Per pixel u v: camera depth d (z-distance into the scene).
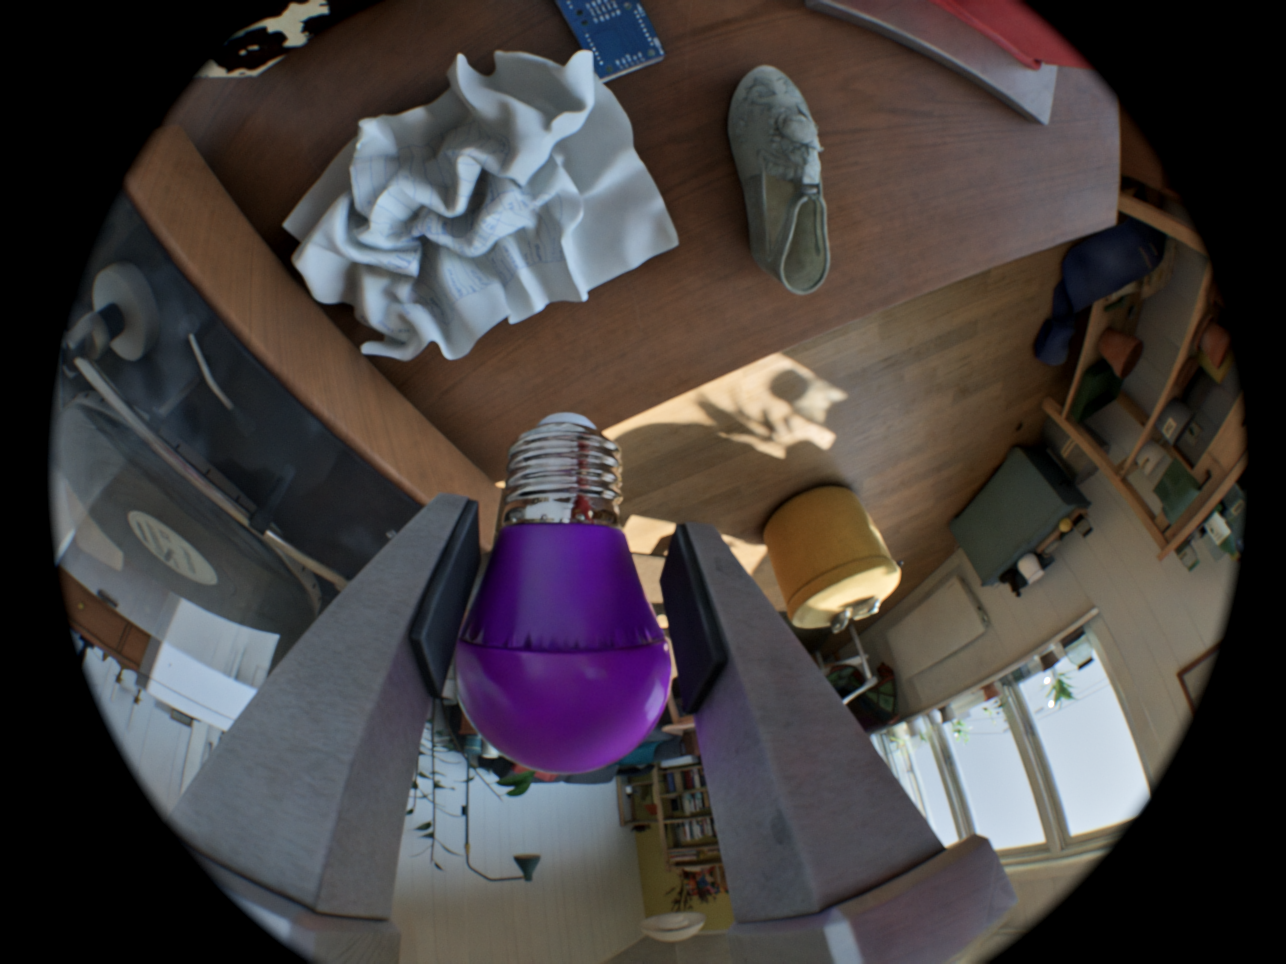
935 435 1.231
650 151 0.155
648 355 0.238
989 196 0.163
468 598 0.065
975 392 1.100
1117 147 0.102
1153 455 0.636
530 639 0.057
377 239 0.141
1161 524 0.609
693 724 1.982
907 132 0.142
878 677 2.543
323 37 0.074
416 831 1.475
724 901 2.360
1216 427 0.448
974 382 1.067
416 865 1.315
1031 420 1.244
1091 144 0.111
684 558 0.067
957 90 0.117
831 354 0.959
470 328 0.174
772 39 0.113
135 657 0.521
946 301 0.852
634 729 0.058
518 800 2.287
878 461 1.290
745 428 1.112
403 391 0.230
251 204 0.121
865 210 0.179
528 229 0.165
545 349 0.226
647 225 0.176
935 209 0.175
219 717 0.513
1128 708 0.729
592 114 0.132
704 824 2.887
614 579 0.068
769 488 1.315
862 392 1.060
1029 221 0.171
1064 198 0.151
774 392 1.031
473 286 0.175
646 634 0.066
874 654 2.640
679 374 0.250
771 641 0.051
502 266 0.178
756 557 1.633
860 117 0.140
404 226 0.151
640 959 1.726
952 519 1.704
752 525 1.458
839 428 1.153
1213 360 0.305
